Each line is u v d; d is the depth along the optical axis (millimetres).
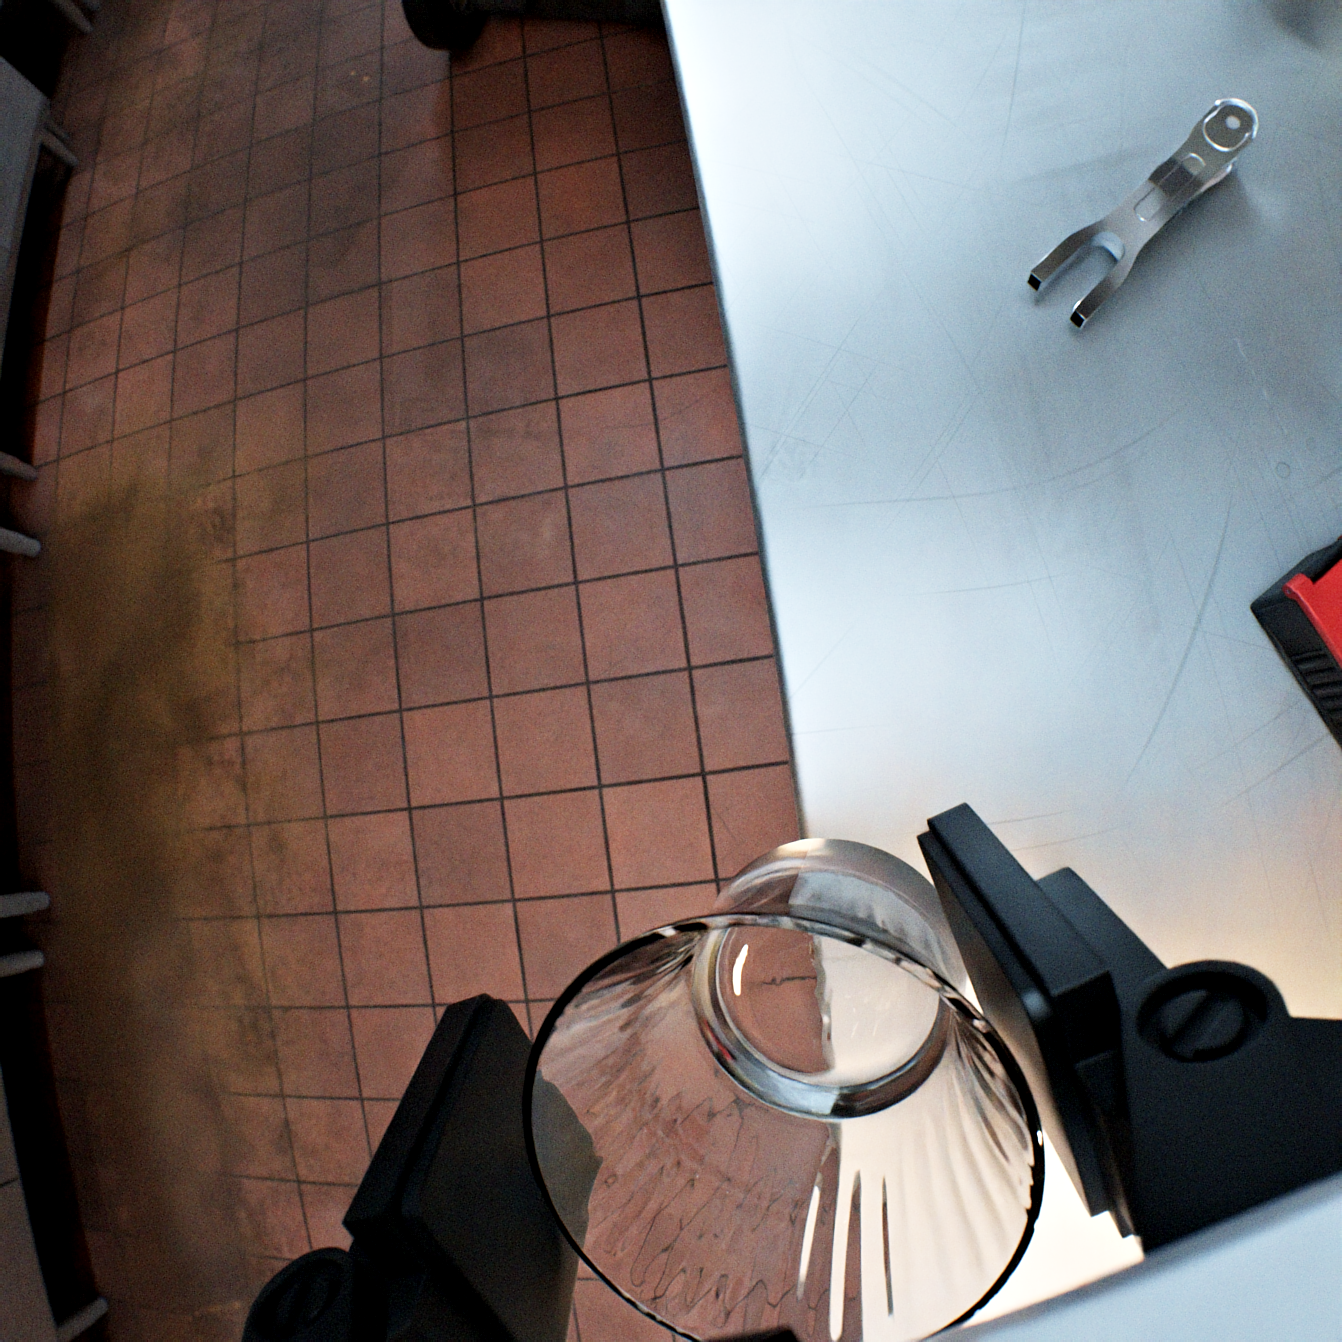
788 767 1121
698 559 1175
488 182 1316
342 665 1249
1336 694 202
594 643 1186
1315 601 194
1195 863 216
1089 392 237
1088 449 235
